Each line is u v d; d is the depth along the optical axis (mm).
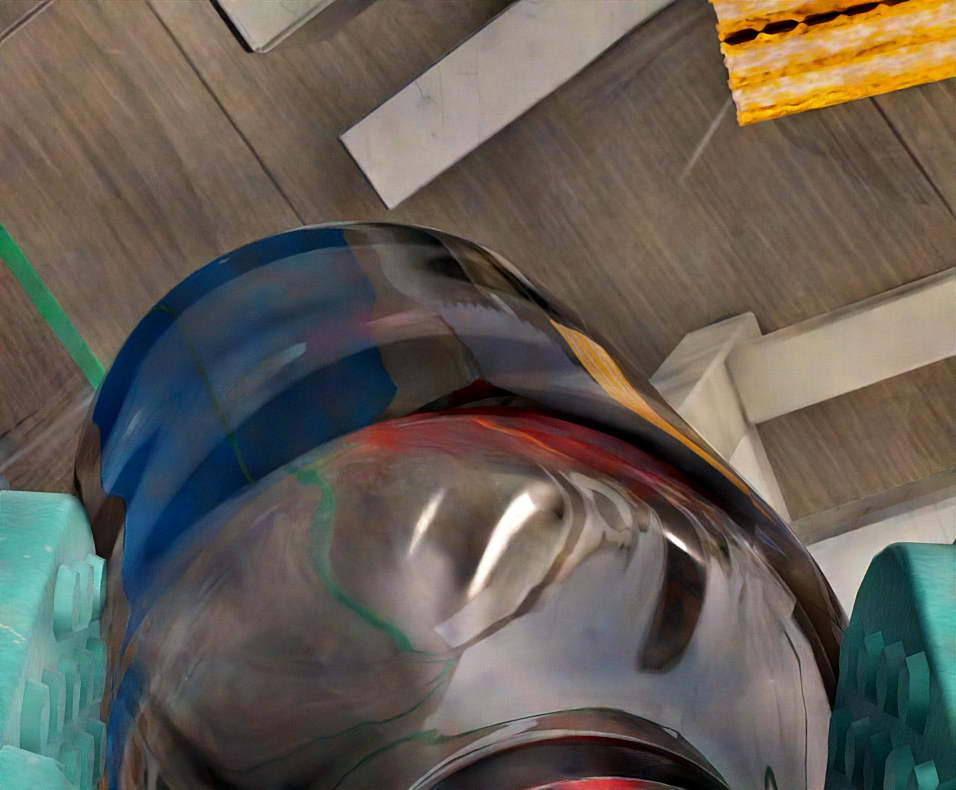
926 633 103
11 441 1241
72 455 1235
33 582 102
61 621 105
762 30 372
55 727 103
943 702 99
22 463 1242
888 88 368
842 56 369
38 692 98
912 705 101
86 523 115
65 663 108
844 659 116
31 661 100
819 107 371
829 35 369
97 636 121
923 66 366
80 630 115
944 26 365
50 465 1239
